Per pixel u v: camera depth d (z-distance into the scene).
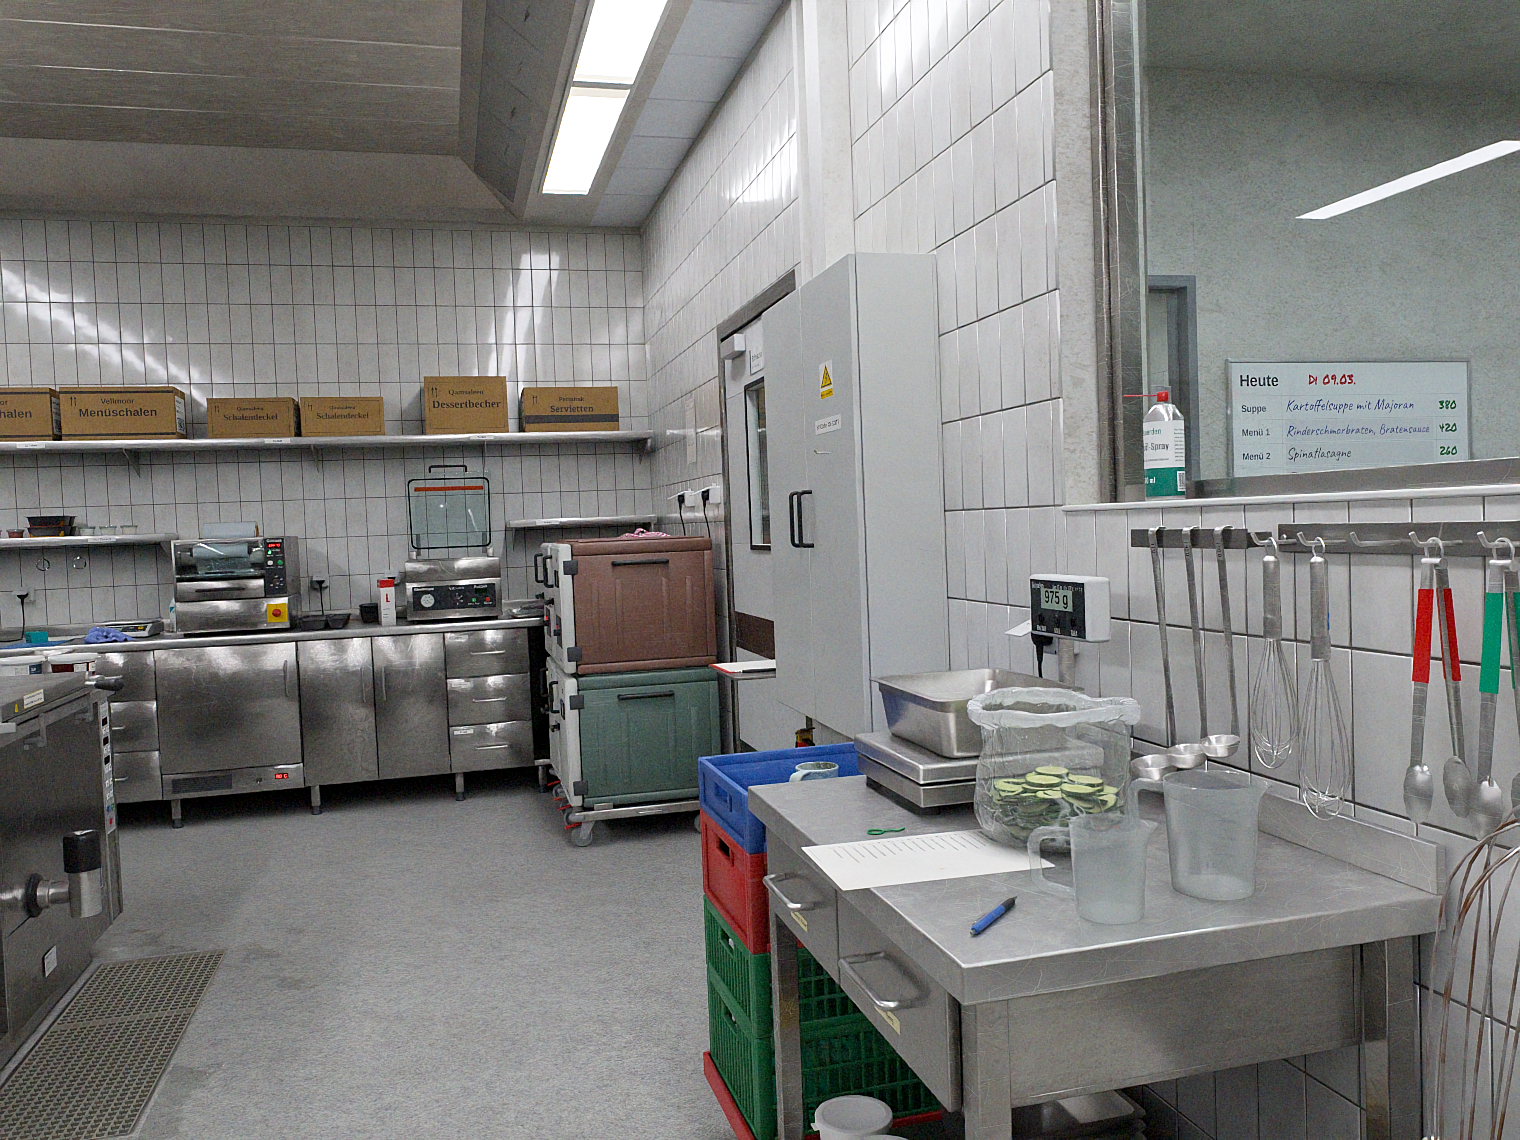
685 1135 2.574
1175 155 3.811
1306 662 1.629
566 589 4.854
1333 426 3.982
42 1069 3.044
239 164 5.906
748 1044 2.261
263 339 6.167
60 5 4.239
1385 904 1.379
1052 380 2.266
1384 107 4.016
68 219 5.914
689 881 4.407
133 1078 2.961
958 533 2.716
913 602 2.770
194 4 4.273
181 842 5.284
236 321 6.130
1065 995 1.346
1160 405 1.970
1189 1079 1.944
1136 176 2.187
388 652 5.723
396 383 6.346
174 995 3.502
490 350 6.469
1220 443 3.886
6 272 5.850
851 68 3.252
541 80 4.516
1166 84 3.795
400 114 5.471
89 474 5.972
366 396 6.308
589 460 6.628
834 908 1.697
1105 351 2.217
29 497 5.905
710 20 3.958
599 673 4.928
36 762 3.108
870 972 1.559
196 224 6.068
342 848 5.073
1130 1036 1.370
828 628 2.977
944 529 2.785
